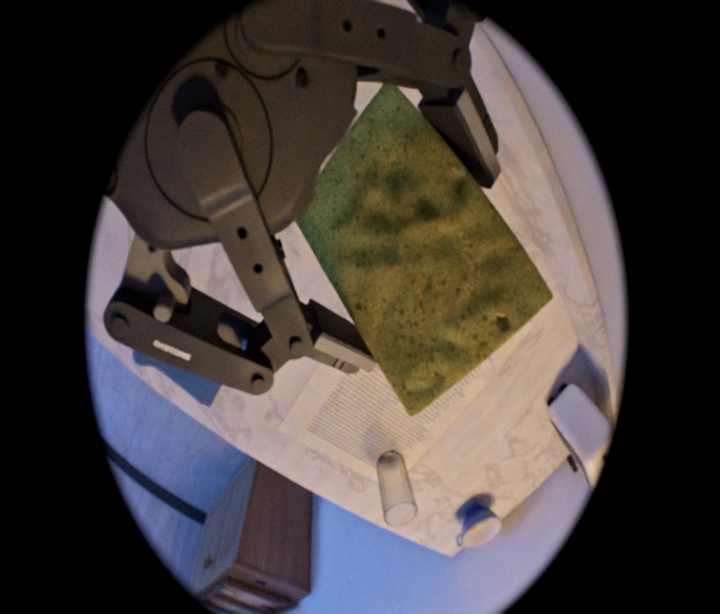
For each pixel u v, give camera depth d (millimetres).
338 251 112
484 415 496
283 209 68
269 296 72
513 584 561
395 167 99
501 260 86
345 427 463
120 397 1443
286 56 50
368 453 497
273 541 1183
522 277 83
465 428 503
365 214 105
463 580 679
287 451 472
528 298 82
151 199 53
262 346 91
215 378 83
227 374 84
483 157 85
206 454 1690
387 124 98
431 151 92
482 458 551
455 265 91
